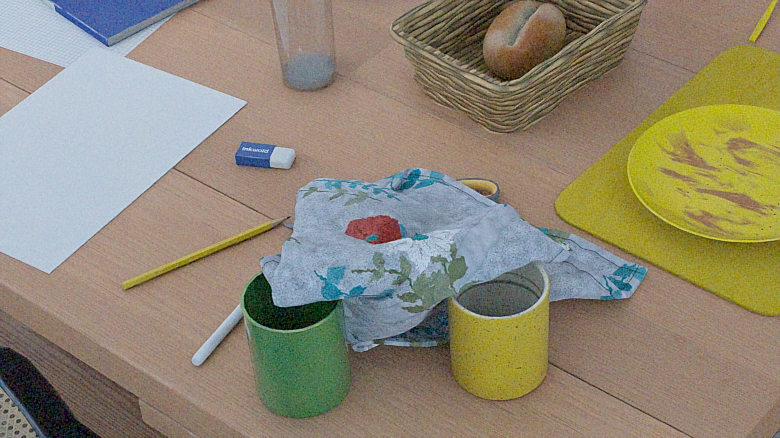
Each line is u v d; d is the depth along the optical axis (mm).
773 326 1326
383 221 1362
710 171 1468
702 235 1380
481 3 1652
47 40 1728
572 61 1544
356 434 1265
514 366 1253
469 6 1642
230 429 1286
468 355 1257
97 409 2335
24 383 1732
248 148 1539
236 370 1328
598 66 1587
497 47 1583
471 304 1304
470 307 1305
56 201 1513
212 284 1411
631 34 1598
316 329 1223
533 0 1693
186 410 1322
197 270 1427
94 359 1389
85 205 1506
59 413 1694
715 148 1494
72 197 1516
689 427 1248
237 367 1331
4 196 1524
